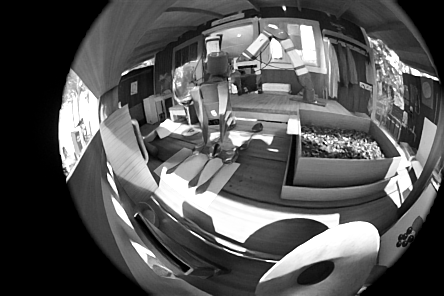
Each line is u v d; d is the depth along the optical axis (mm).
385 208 55
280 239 110
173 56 2231
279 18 1406
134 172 122
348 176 144
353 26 827
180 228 111
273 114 505
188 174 228
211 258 74
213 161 273
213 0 828
